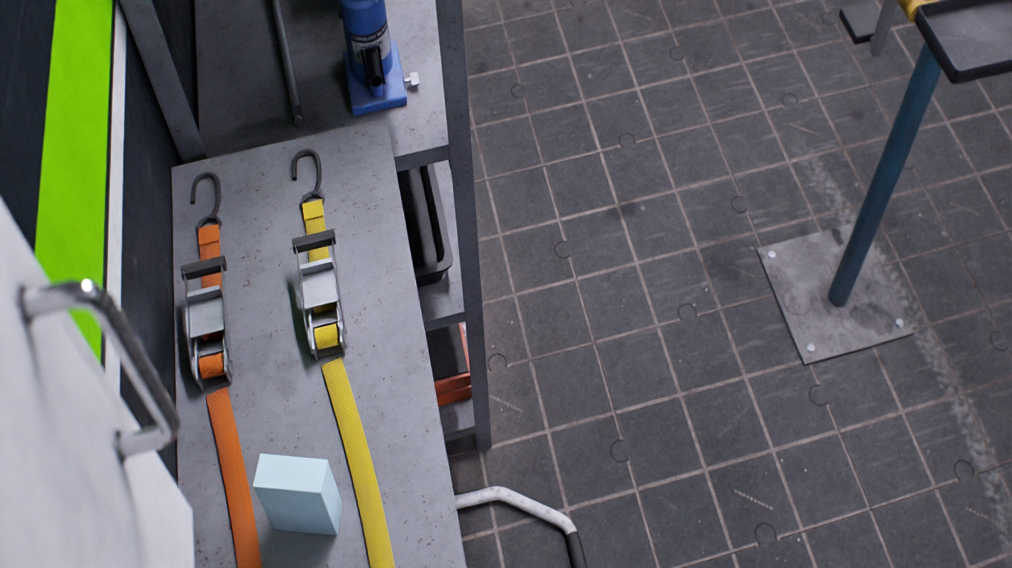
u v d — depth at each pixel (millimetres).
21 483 346
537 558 1943
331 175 1184
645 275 2293
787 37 2696
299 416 1013
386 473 976
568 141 2521
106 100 955
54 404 393
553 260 2324
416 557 930
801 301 2231
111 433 463
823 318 2205
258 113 1404
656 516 1981
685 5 2775
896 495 1986
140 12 1075
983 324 2192
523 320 2238
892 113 2535
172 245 1139
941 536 1936
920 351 2161
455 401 2018
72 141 825
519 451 2065
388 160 1194
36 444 366
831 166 2448
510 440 2081
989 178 2413
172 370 1039
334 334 1037
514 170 2475
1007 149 2461
